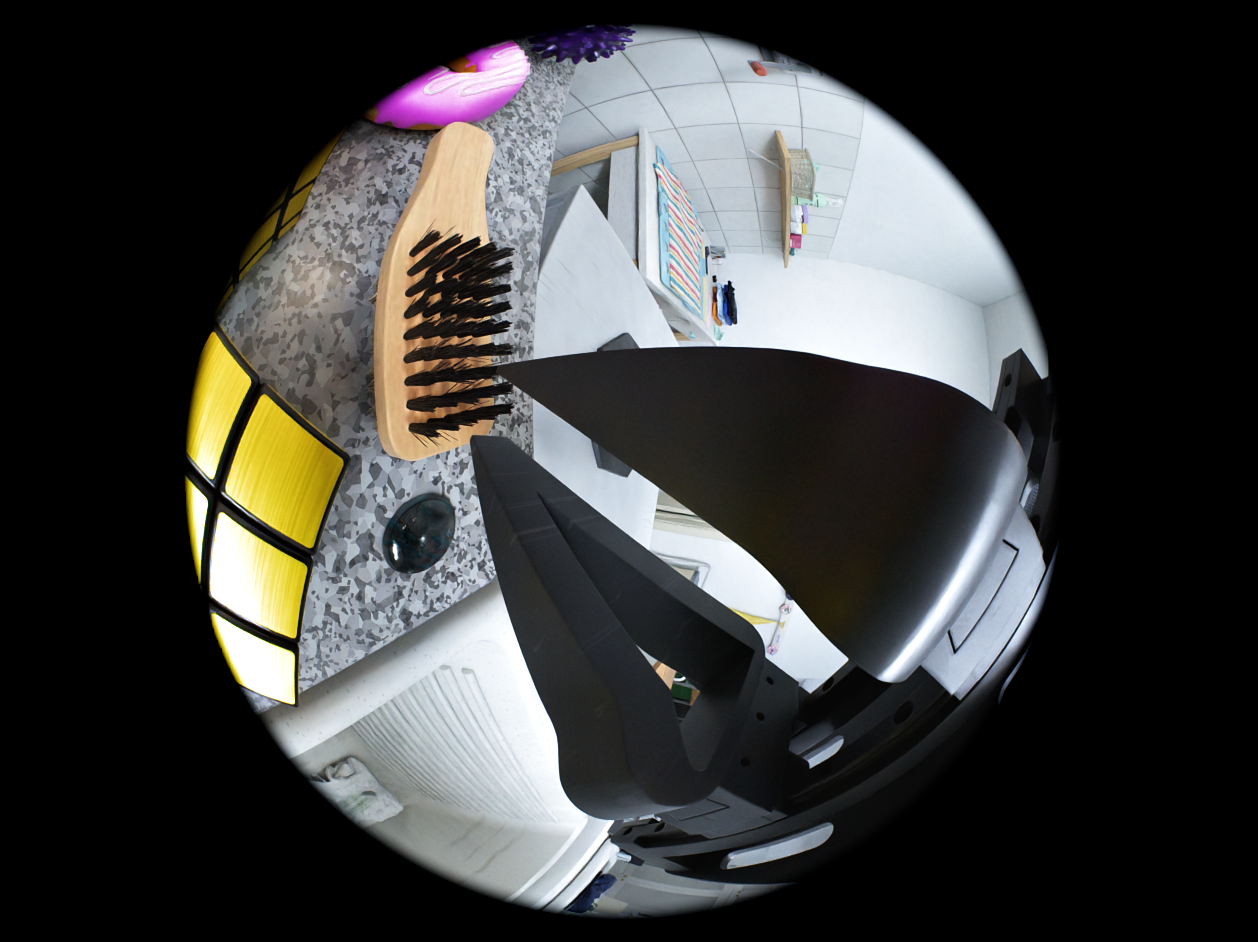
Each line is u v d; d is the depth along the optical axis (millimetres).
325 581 69
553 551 51
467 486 135
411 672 100
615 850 303
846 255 1131
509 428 156
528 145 109
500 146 93
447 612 138
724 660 61
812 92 192
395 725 183
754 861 932
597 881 251
